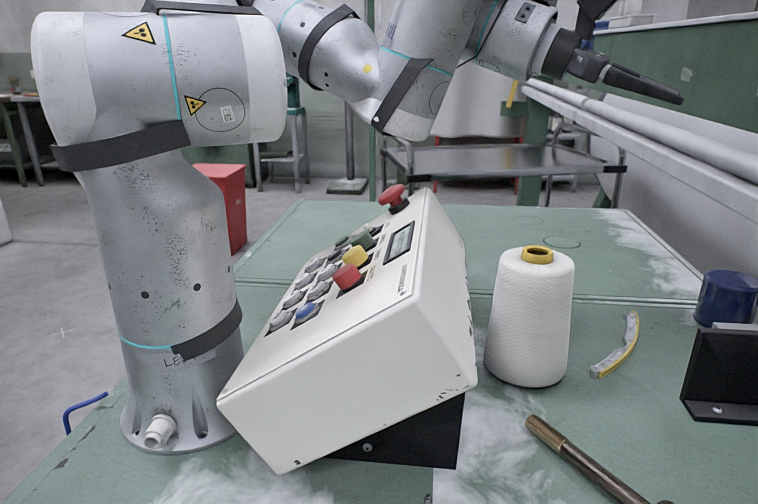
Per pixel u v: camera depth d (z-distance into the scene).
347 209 1.341
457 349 0.411
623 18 1.607
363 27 0.669
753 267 1.368
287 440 0.461
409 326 0.401
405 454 0.509
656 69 1.347
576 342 0.729
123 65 0.408
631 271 0.960
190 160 5.081
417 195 0.682
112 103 0.413
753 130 0.917
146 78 0.415
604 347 0.717
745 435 0.553
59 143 0.430
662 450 0.533
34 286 3.034
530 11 0.637
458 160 2.081
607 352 0.705
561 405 0.601
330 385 0.432
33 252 3.547
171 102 0.428
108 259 0.477
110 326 2.590
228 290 0.535
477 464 0.516
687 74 1.175
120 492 0.485
